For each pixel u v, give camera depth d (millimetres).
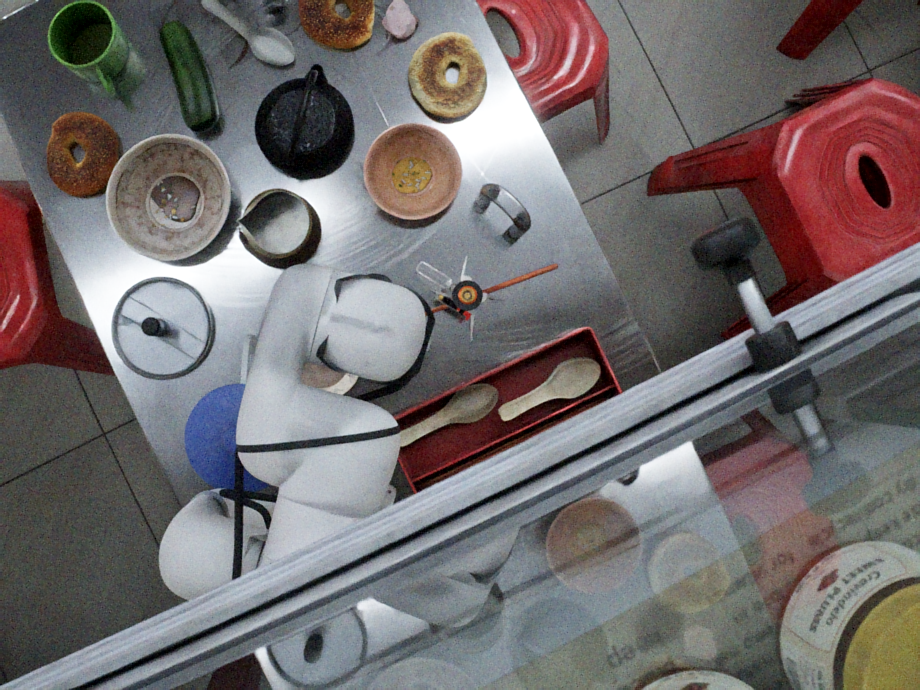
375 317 947
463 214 1529
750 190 1883
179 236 1494
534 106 1837
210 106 1463
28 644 2225
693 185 2066
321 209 1519
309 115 1454
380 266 1522
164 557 1041
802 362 391
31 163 1500
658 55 2305
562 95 1840
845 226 1758
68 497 2234
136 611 2238
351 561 406
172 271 1508
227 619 404
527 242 1533
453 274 1527
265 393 948
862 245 1757
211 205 1495
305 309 951
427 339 1026
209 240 1449
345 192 1521
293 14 1520
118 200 1465
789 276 1903
